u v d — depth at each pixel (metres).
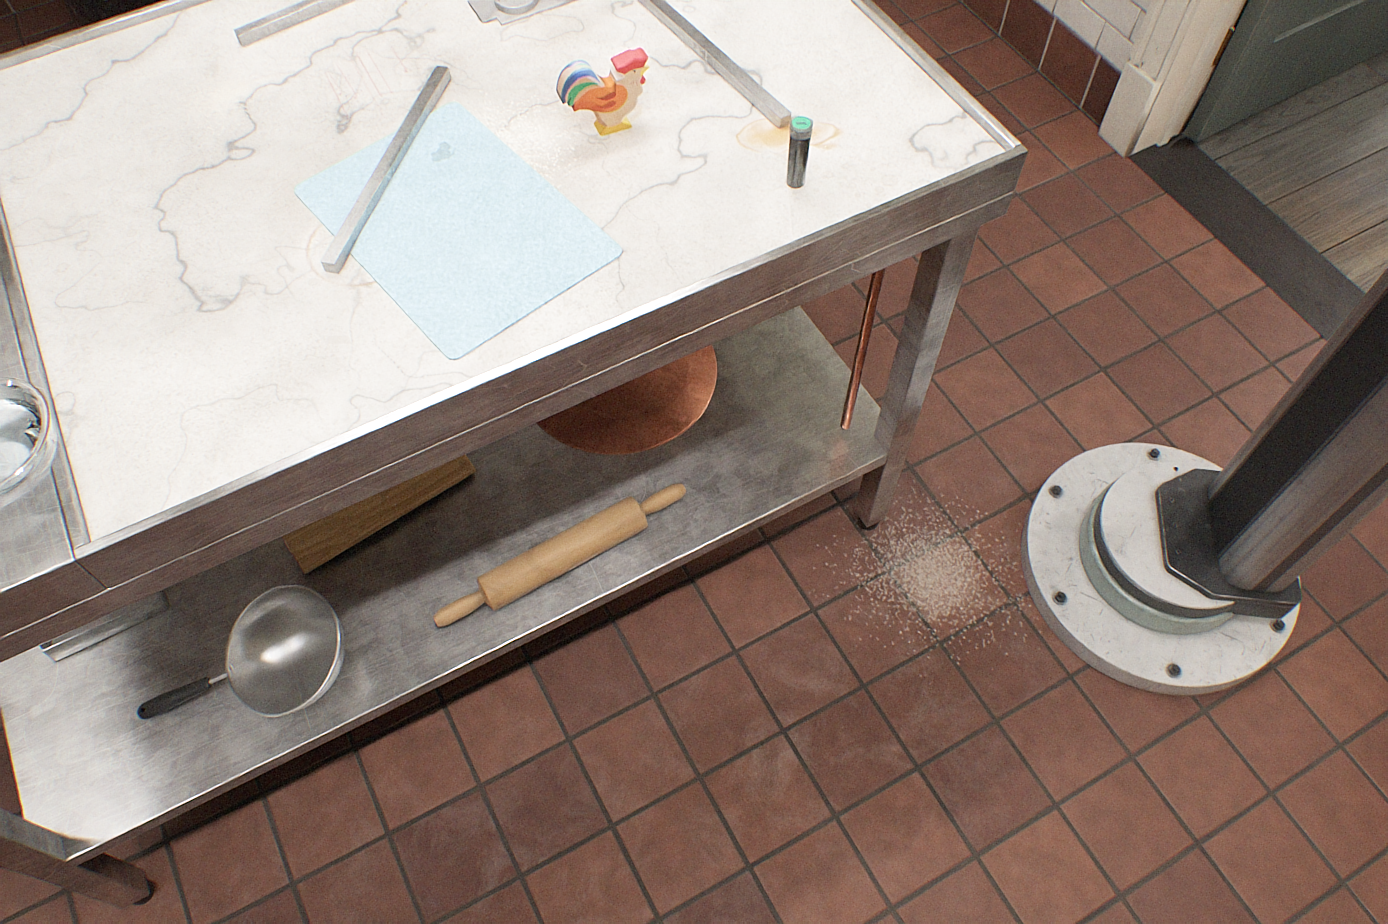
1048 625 1.815
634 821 1.651
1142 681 1.729
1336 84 2.562
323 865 1.619
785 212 1.119
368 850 1.630
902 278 2.234
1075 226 2.311
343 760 1.704
